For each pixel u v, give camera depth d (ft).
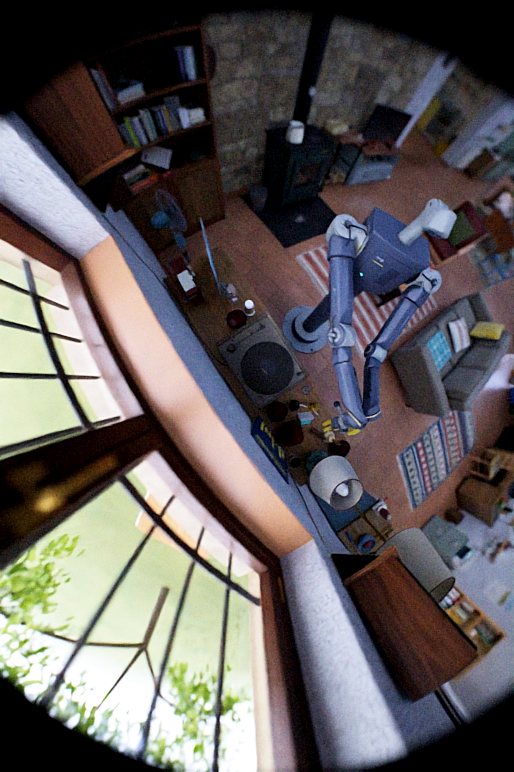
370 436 6.578
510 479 5.335
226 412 1.900
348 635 0.696
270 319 3.366
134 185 2.690
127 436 0.970
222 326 3.277
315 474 2.606
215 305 3.233
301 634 0.832
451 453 7.330
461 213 3.973
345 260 1.802
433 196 6.410
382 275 2.061
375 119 2.875
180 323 2.455
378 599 1.010
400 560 1.225
